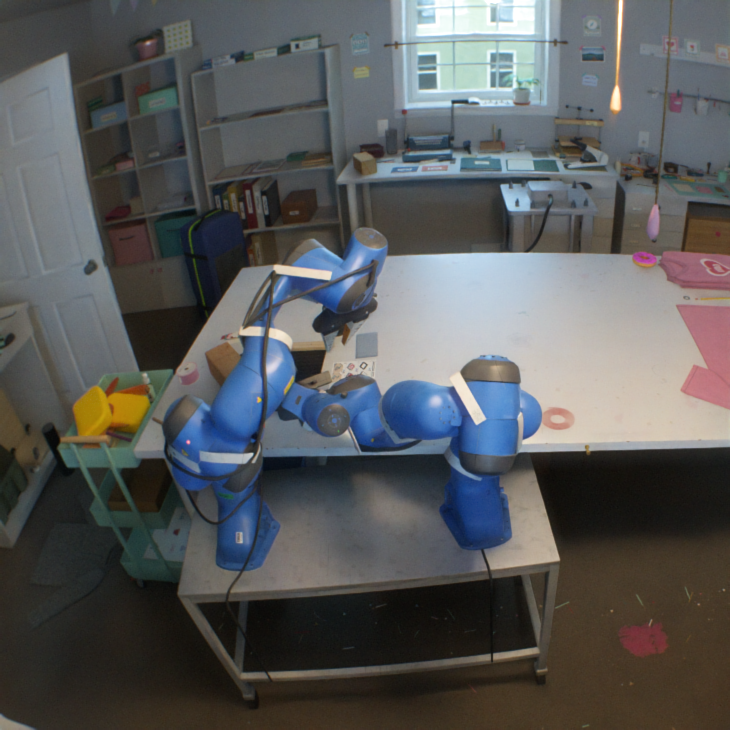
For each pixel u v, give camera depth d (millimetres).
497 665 2023
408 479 1757
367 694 1924
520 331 2086
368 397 1361
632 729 1826
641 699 1910
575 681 1972
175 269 3747
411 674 1990
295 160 3595
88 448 1663
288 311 2214
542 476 2713
